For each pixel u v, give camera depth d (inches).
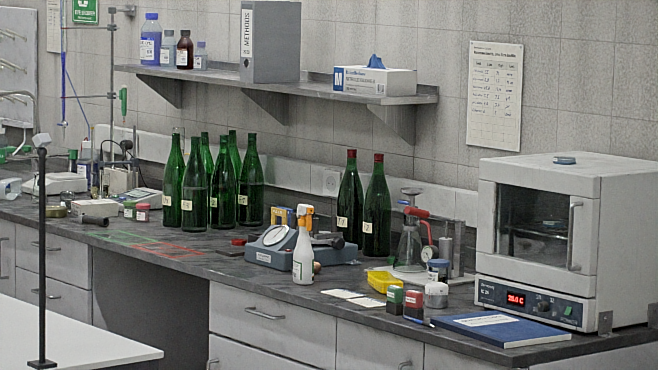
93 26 259.64
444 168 198.40
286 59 213.77
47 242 222.50
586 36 179.21
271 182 222.37
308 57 217.53
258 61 210.67
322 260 193.01
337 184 210.77
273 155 223.51
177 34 241.31
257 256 193.45
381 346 169.22
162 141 242.65
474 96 193.14
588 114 179.77
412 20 201.06
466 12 193.58
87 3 260.09
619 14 175.36
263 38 210.78
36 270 225.45
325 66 214.87
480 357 155.51
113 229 215.76
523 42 186.66
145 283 220.50
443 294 171.95
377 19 206.14
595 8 177.93
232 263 194.23
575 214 160.06
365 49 208.35
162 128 246.17
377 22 206.18
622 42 175.30
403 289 181.46
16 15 277.18
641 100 173.81
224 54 232.40
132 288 219.31
